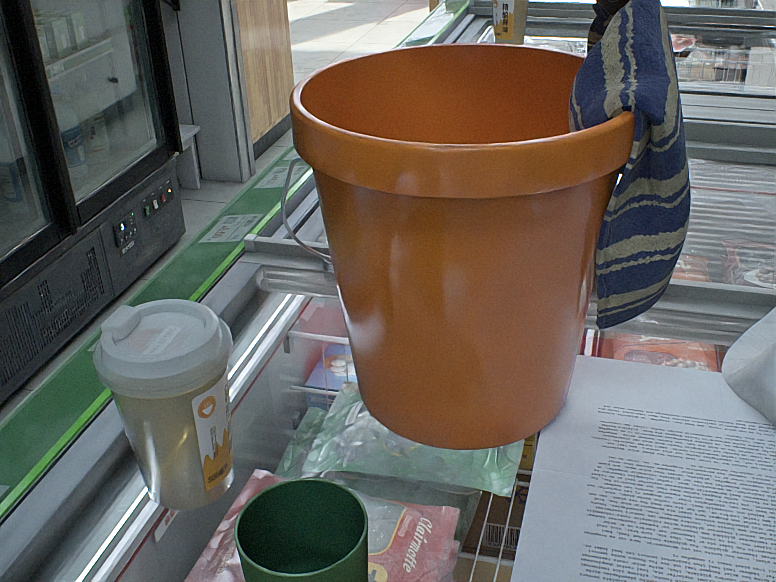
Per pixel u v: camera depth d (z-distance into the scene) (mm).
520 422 673
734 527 603
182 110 3242
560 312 623
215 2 2983
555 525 612
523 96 732
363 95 718
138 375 560
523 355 628
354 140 536
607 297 640
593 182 567
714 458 667
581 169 537
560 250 583
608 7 610
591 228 596
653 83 565
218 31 3036
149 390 580
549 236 570
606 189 589
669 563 577
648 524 609
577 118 593
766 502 623
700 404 727
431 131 759
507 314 599
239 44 3138
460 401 647
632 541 596
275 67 3602
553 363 654
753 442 681
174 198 2800
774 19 1958
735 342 805
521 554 589
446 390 642
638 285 637
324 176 597
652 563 578
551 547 594
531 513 623
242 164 3294
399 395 667
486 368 627
